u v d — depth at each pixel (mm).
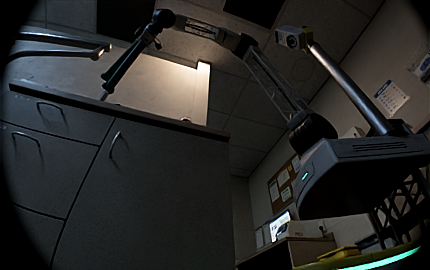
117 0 1935
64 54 1101
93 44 1185
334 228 1881
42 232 411
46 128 604
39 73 1292
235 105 2764
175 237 534
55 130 613
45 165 525
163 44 2151
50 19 1847
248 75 2451
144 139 726
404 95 1513
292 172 2748
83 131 653
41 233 408
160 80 1749
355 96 671
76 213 478
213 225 596
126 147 676
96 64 1592
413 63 1466
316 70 2420
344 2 1861
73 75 1408
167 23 900
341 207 639
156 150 712
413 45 1476
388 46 1736
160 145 733
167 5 1876
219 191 687
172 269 475
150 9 2026
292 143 823
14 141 525
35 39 1115
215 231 585
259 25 2038
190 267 493
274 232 2649
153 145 722
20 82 660
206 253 532
